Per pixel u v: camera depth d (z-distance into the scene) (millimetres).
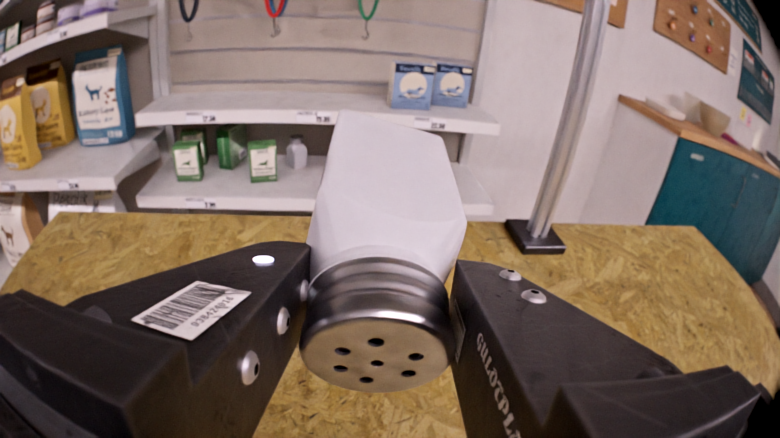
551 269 380
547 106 1172
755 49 973
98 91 822
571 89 328
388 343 83
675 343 284
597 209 1333
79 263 307
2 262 1054
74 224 360
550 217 398
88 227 360
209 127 1082
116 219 381
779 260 1327
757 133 1280
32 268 283
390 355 86
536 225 403
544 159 1286
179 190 921
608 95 1157
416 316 79
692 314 319
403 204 105
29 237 930
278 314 76
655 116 974
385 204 102
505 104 1159
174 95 986
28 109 701
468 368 75
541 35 1032
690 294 350
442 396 244
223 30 926
